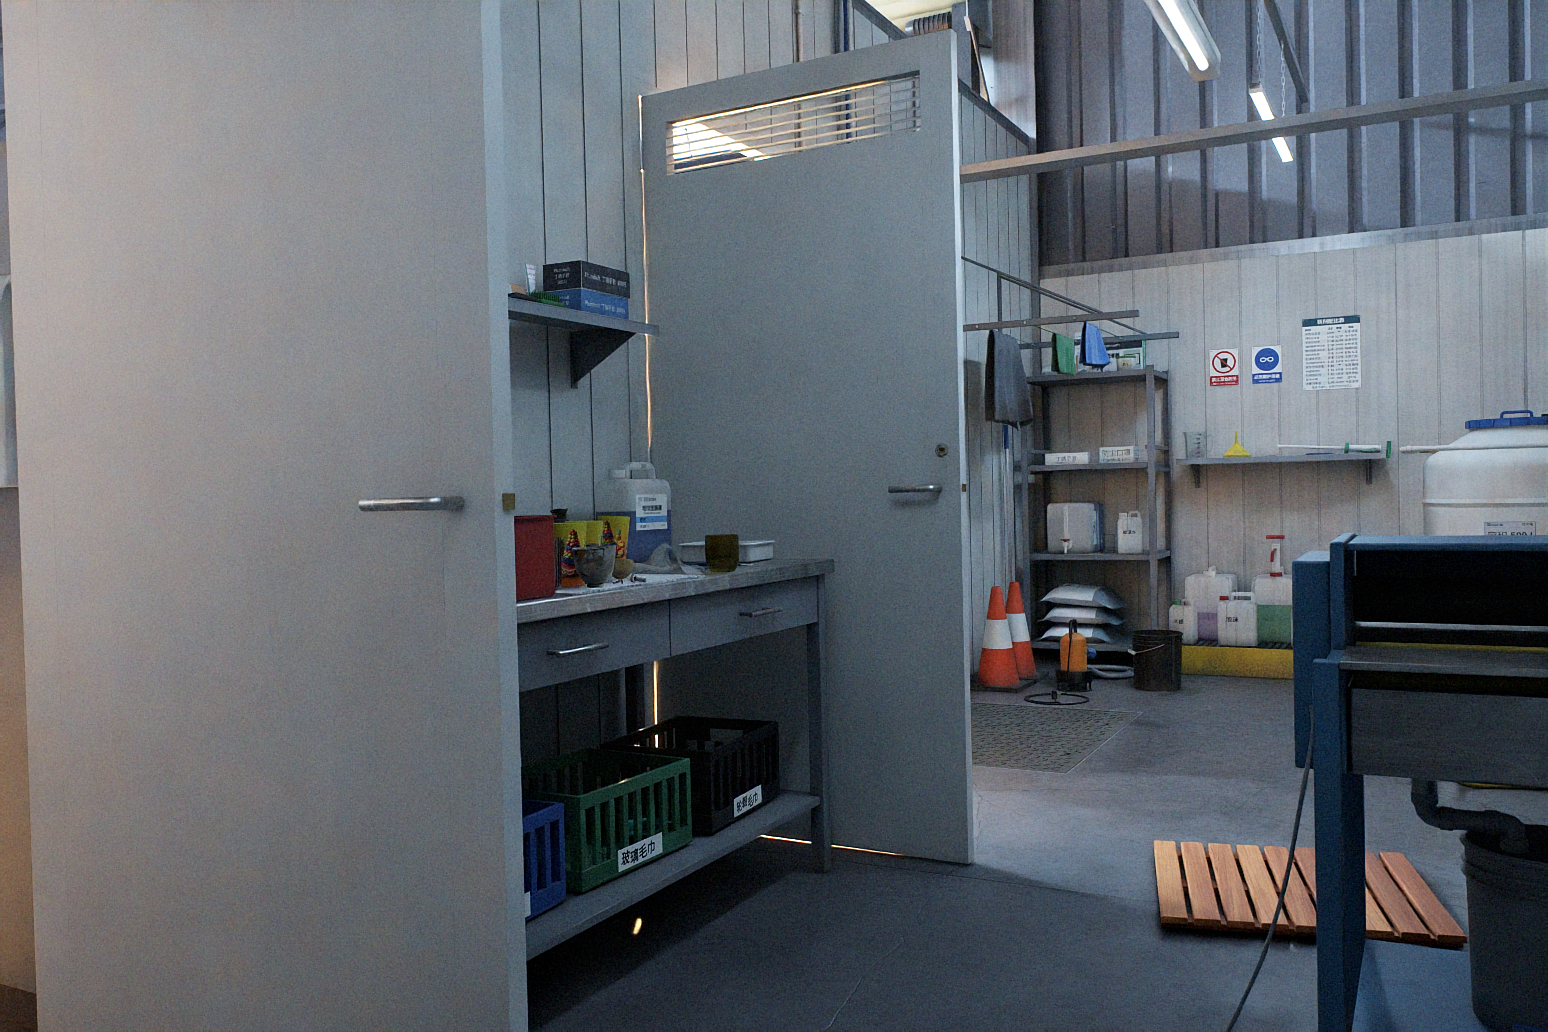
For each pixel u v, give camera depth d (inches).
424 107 66.57
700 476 145.34
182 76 74.64
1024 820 147.40
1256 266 267.89
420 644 67.72
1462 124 257.51
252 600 73.26
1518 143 252.95
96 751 79.80
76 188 79.16
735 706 143.82
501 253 66.00
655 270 147.71
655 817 111.86
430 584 67.29
